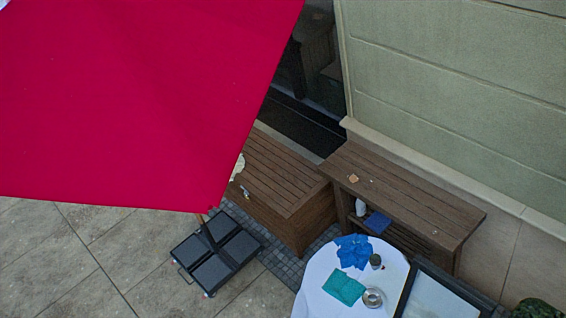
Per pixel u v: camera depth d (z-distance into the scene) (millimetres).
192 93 1761
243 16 2130
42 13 1944
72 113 1758
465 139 2430
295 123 4288
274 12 2228
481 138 2337
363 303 2457
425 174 2826
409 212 2605
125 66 1739
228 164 1599
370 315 2430
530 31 1804
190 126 1645
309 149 4418
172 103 1688
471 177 2572
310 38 5309
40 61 1872
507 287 2906
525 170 2250
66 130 1743
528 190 2314
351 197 3232
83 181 1658
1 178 1743
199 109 1720
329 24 5425
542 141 2073
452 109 2364
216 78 1851
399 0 2193
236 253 3577
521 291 2822
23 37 1938
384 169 2869
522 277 2731
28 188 1708
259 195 3408
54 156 1723
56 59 1856
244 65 1938
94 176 1650
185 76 1806
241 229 3765
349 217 3249
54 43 1883
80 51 1830
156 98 1676
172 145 1575
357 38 2592
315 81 4781
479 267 3003
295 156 3622
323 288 2577
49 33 1905
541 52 1822
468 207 2555
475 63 2086
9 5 2016
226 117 1739
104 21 1853
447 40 2124
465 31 2023
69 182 1673
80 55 1825
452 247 2403
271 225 3646
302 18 5082
